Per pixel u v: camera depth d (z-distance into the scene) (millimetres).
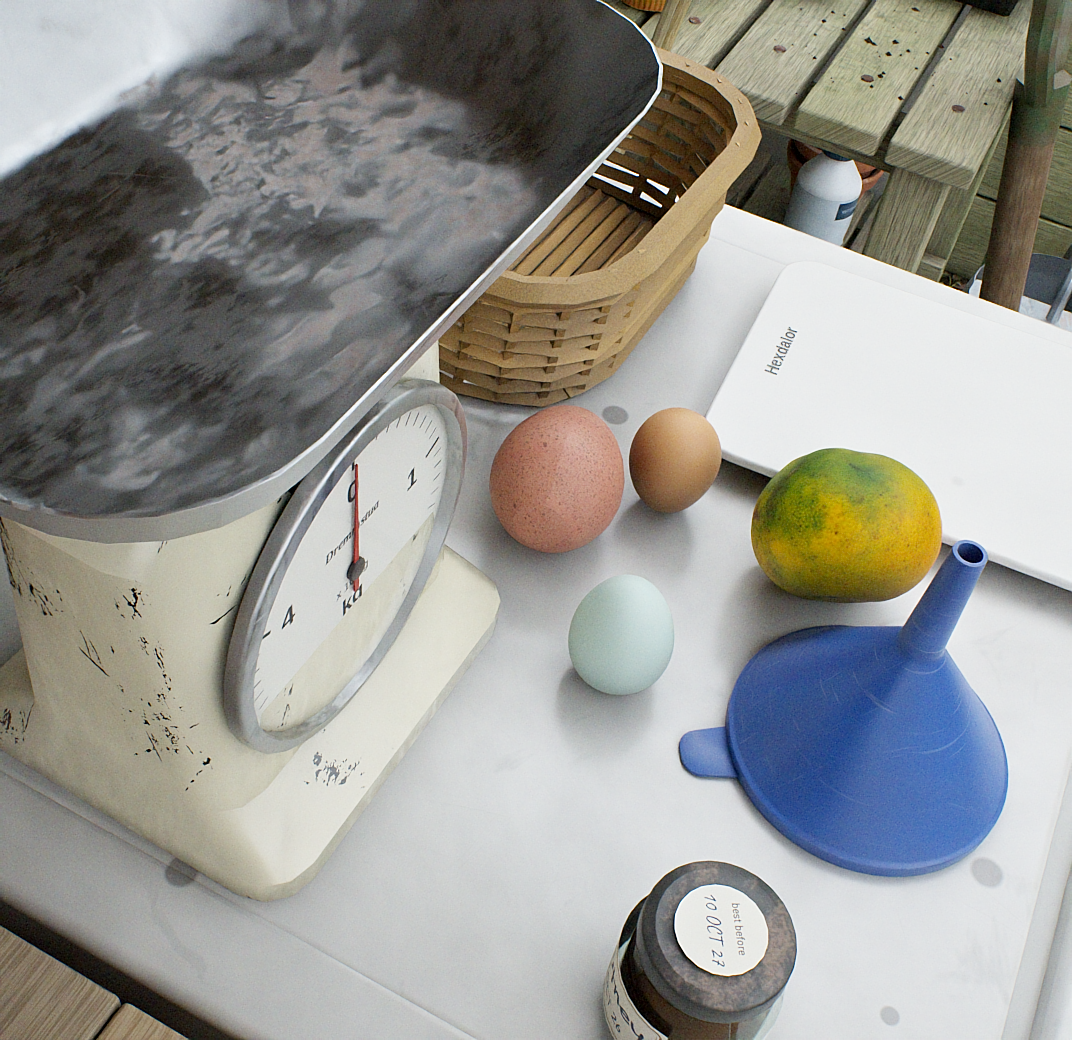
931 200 1016
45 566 387
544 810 502
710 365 683
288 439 332
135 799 467
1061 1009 475
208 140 415
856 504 521
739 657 559
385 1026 442
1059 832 536
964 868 503
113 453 323
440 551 513
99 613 389
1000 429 644
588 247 730
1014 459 631
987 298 1154
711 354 689
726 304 718
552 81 421
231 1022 439
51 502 311
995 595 596
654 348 688
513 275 574
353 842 486
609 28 408
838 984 467
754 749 513
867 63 1052
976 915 490
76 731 464
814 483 531
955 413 649
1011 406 657
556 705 534
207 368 346
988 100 1031
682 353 687
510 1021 448
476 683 538
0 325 349
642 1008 415
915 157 978
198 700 410
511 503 552
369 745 493
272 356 351
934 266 1784
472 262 386
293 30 451
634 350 685
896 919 486
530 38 423
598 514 555
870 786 487
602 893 482
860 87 1026
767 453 618
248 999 444
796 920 482
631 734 529
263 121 425
